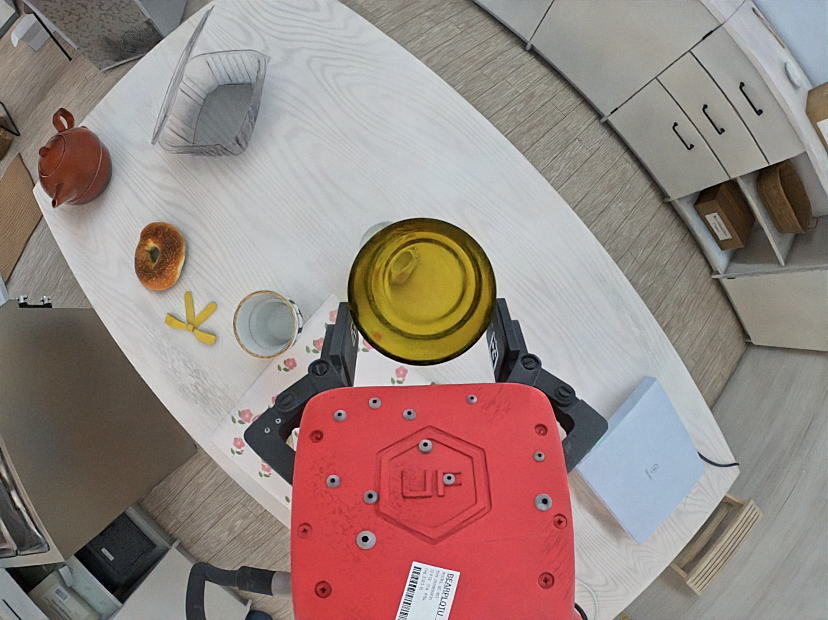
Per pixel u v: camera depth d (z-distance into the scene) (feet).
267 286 1.557
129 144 1.465
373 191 1.601
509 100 4.439
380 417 0.413
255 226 1.549
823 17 1.287
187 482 4.031
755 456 3.436
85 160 1.177
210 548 4.049
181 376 1.514
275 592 0.314
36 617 1.313
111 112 1.443
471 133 1.645
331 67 1.575
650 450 1.531
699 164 3.551
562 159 4.512
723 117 2.757
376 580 0.278
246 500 4.117
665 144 3.813
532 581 0.273
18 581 1.989
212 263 1.529
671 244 4.706
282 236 1.562
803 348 3.548
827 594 1.258
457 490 0.348
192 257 1.518
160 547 3.692
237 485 4.107
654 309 4.668
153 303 1.497
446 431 0.397
